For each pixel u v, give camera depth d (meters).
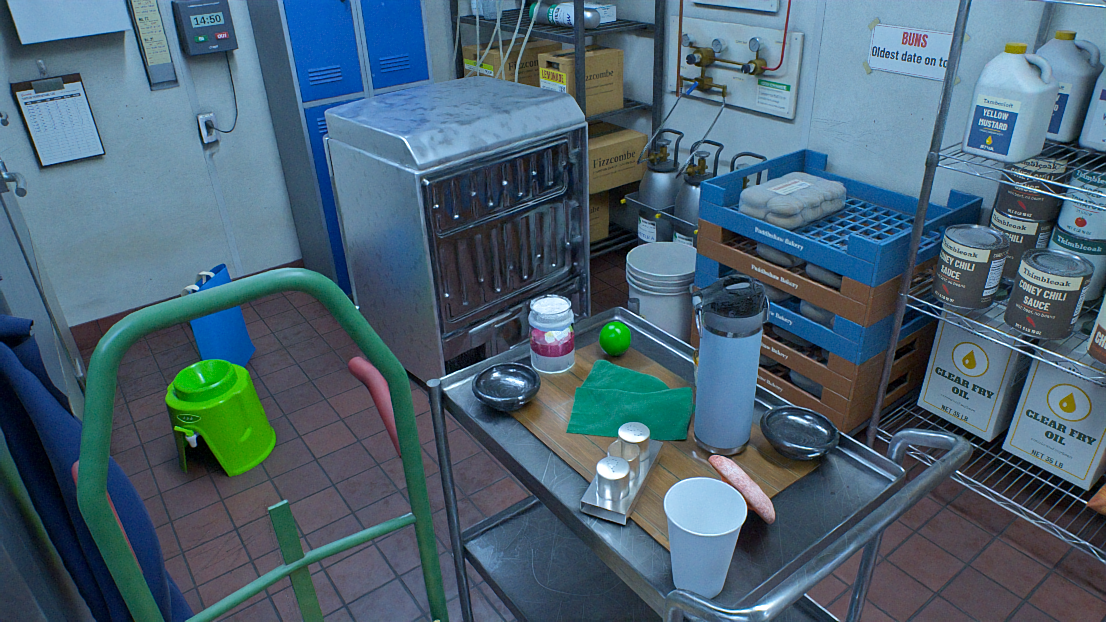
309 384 2.841
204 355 2.722
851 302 2.076
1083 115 1.841
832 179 2.608
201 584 2.012
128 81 2.848
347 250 2.866
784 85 2.666
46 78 2.662
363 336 0.819
